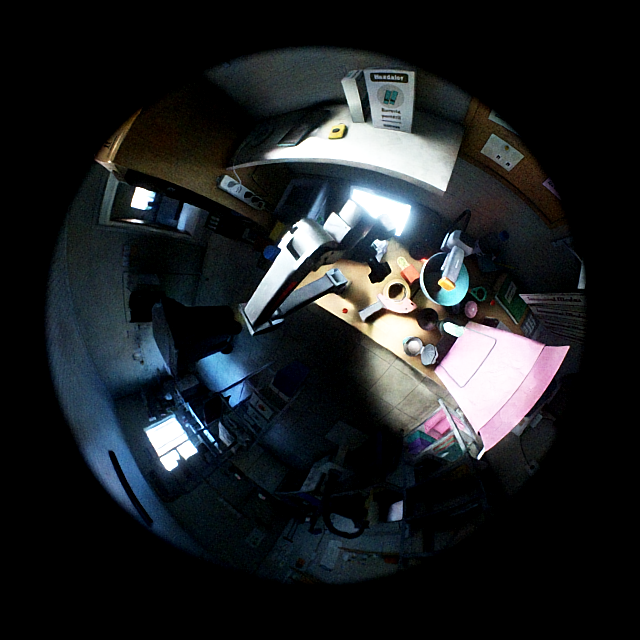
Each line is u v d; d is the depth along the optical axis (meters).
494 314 0.340
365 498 0.722
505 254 0.246
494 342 0.221
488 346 0.244
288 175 0.564
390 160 0.144
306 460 1.969
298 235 0.192
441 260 0.381
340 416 1.556
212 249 2.222
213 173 0.308
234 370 2.300
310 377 1.649
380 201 0.384
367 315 0.536
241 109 0.162
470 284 0.382
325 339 1.512
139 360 1.743
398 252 0.494
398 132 0.118
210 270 2.290
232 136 0.240
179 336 1.119
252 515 1.117
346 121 0.146
